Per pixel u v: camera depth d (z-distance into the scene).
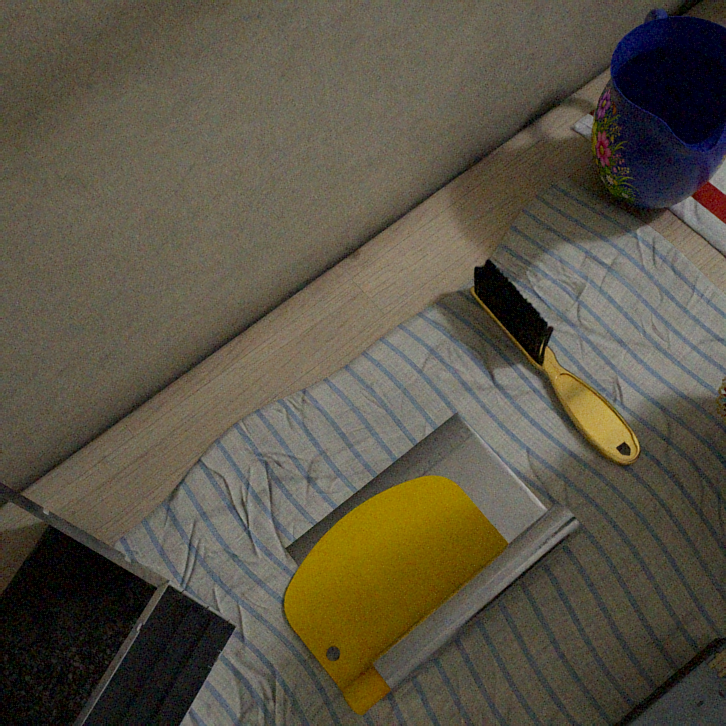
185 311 0.580
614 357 0.610
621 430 0.580
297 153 0.533
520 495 0.571
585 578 0.547
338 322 0.639
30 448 0.578
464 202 0.676
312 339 0.635
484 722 0.516
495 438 0.591
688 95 0.640
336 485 0.585
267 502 0.584
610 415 0.586
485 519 0.562
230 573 0.566
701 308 0.620
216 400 0.620
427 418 0.601
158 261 0.521
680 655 0.524
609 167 0.612
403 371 0.617
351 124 0.548
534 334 0.581
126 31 0.384
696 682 0.472
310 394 0.614
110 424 0.623
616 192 0.634
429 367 0.617
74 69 0.381
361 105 0.540
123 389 0.600
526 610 0.542
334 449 0.596
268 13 0.432
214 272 0.569
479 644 0.535
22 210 0.421
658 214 0.658
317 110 0.515
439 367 0.616
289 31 0.451
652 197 0.615
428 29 0.528
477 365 0.615
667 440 0.581
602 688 0.519
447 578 0.549
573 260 0.645
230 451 0.601
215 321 0.614
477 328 0.627
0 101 0.368
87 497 0.596
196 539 0.576
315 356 0.629
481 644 0.535
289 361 0.629
